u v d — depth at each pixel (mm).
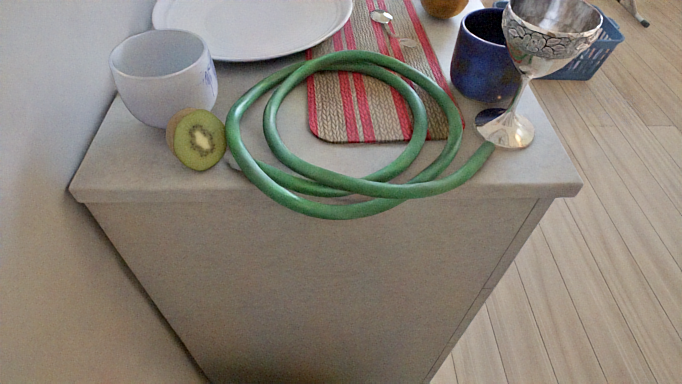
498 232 458
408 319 633
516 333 1263
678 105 2050
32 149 347
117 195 375
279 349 712
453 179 367
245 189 376
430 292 565
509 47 353
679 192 1666
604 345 1246
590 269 1419
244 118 436
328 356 748
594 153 1803
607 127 1922
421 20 587
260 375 820
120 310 498
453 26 579
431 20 588
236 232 440
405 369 823
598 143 1847
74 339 404
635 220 1565
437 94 448
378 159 402
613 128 1919
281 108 449
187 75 359
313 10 566
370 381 878
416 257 493
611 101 2056
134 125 424
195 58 423
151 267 489
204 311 586
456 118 419
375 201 362
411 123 433
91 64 439
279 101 440
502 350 1228
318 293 555
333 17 541
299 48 472
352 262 496
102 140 408
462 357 1211
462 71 444
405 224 440
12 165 324
